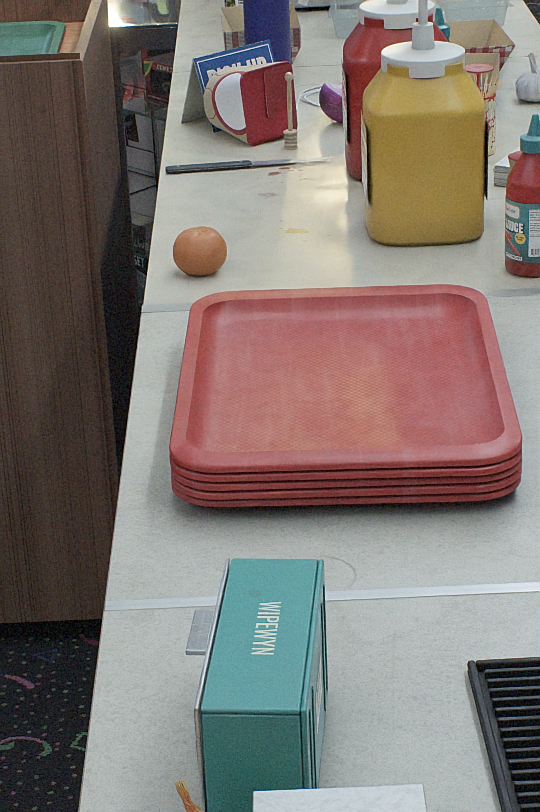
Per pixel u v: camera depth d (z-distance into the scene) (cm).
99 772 120.6
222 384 169.0
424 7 206.1
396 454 150.4
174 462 152.6
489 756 119.4
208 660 112.6
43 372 295.6
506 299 195.6
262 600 118.8
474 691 125.9
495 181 231.6
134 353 352.8
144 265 415.1
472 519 150.6
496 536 147.7
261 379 169.6
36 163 280.1
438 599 139.1
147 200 444.9
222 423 161.1
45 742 291.6
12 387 296.7
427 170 207.6
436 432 157.6
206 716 107.9
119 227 329.6
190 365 169.3
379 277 203.3
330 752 121.5
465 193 209.2
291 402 164.6
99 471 303.8
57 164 280.3
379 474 149.6
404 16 227.1
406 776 118.8
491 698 125.9
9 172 280.7
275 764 109.0
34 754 288.8
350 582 142.0
